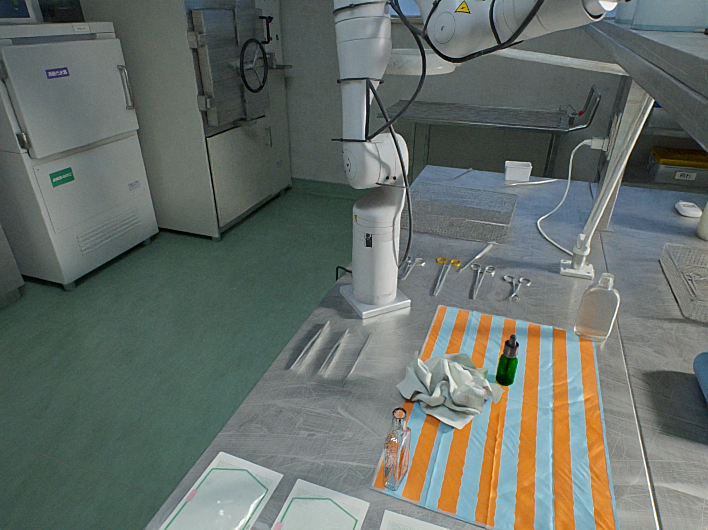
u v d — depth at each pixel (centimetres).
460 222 135.0
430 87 325.7
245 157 318.3
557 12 52.7
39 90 216.7
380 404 74.2
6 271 238.5
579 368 81.5
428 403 72.3
